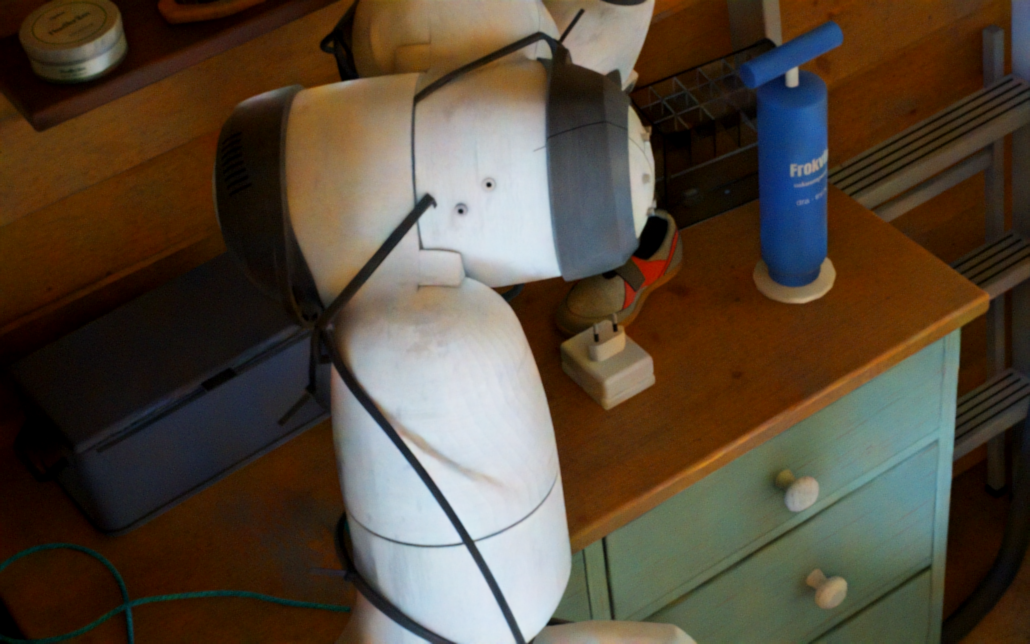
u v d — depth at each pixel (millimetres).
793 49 1562
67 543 1577
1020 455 2392
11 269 1626
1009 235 2344
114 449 1523
